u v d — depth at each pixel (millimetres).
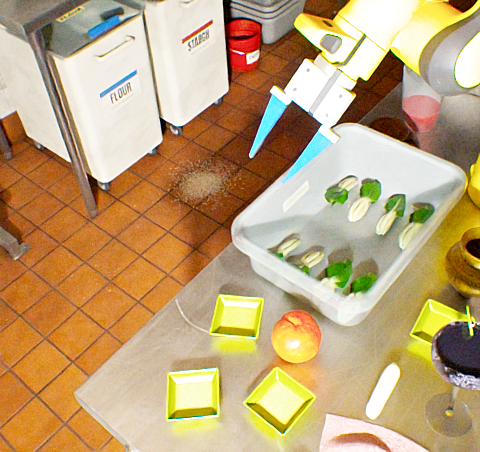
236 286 1198
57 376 2156
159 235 2570
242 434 995
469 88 839
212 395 1040
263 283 1198
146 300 2348
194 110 2912
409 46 871
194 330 1138
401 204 1271
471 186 1306
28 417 2059
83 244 2571
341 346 1090
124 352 1118
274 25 3393
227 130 3005
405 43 880
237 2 3386
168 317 1162
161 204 2694
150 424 1020
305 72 892
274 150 2876
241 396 1041
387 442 962
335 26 861
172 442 996
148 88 2611
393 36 865
